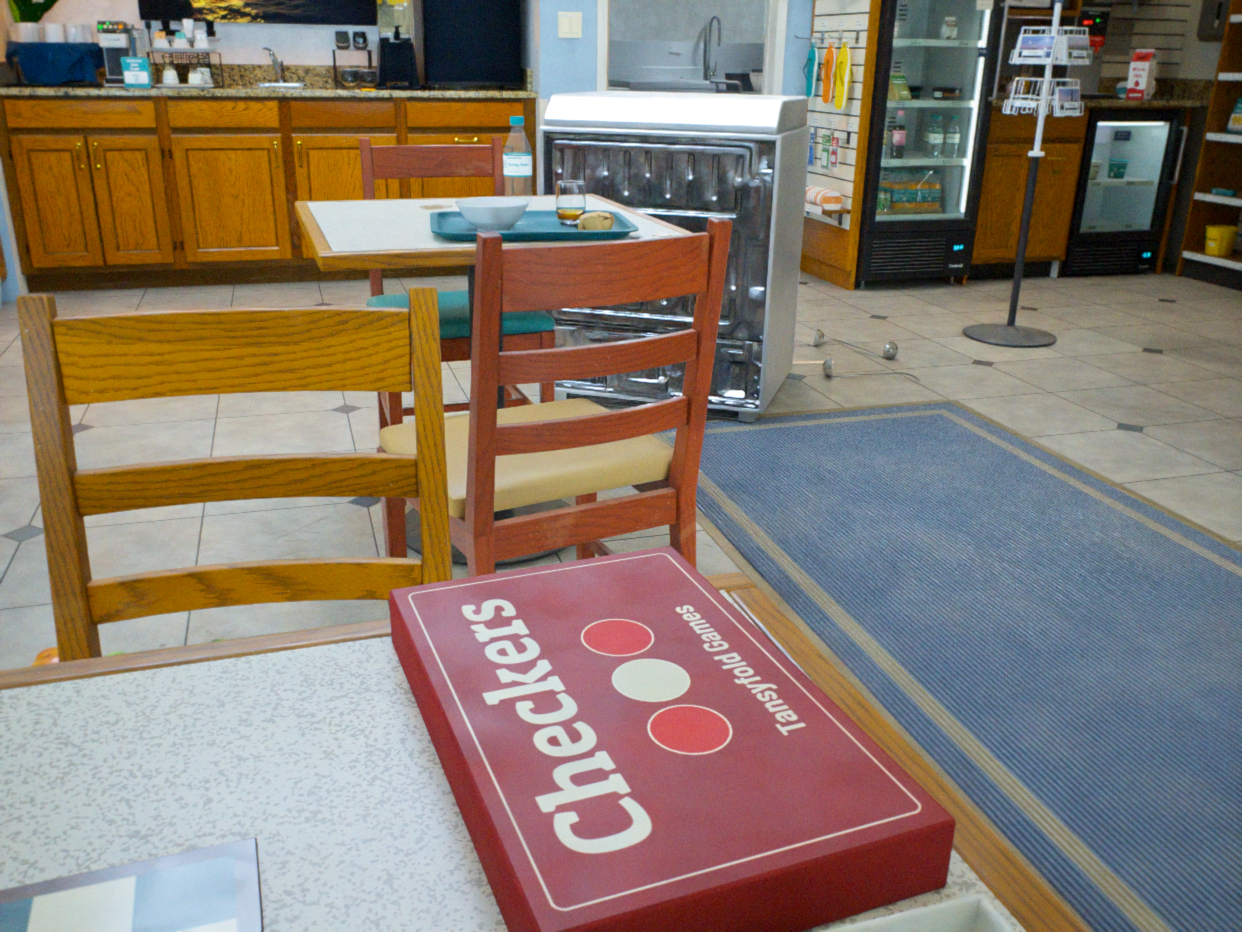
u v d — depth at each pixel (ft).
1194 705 6.479
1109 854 5.247
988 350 14.333
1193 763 5.941
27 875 1.569
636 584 2.198
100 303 16.086
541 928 1.330
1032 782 5.762
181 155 16.360
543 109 17.431
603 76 17.494
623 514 5.629
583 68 17.398
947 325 15.648
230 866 1.567
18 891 1.514
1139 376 13.266
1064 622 7.412
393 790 1.763
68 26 16.018
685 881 1.410
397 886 1.561
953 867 1.616
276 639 2.203
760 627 2.288
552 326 8.901
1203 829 5.430
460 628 2.018
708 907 1.401
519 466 5.586
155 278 17.141
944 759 5.938
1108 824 5.454
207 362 3.487
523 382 4.921
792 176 11.110
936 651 7.021
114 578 3.531
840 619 7.397
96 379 3.397
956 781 5.759
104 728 1.910
